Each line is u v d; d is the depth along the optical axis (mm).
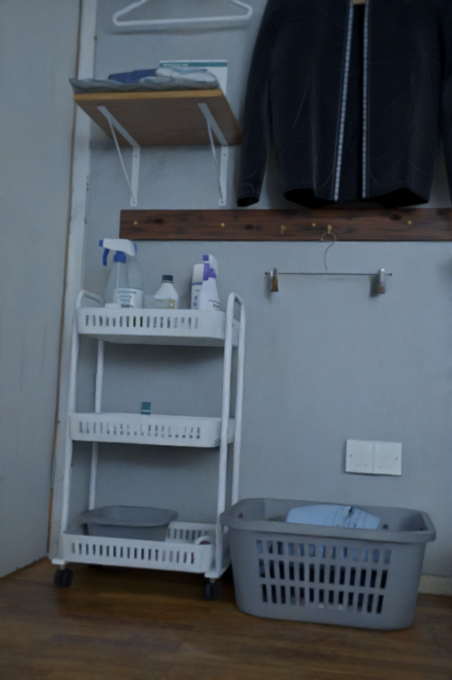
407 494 2063
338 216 2140
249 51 2249
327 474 2107
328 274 2102
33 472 2130
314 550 1701
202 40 2279
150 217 2244
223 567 1882
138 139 2229
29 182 2047
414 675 1400
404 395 2085
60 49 2228
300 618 1698
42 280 2147
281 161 2008
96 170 2309
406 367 2090
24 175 2017
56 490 2242
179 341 2031
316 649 1519
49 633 1546
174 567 1820
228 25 2268
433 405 2069
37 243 2108
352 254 2143
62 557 1917
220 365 2188
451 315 2079
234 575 1759
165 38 2302
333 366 2128
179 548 1819
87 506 2228
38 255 2116
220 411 2177
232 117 2029
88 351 2267
